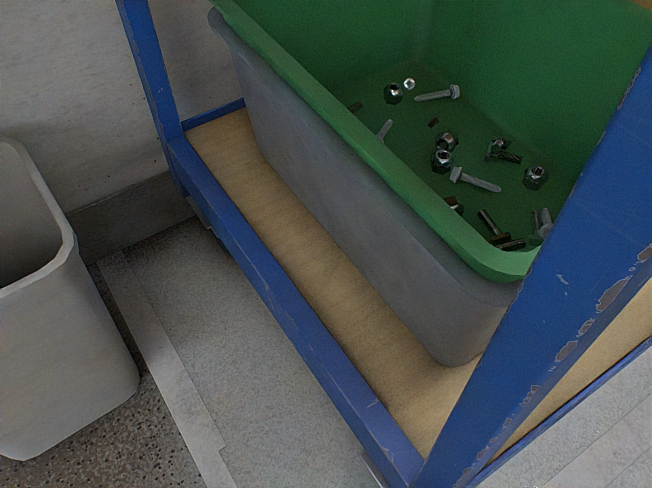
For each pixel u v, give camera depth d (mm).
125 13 501
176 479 624
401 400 455
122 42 607
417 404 453
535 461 636
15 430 571
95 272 797
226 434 655
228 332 738
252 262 526
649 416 668
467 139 600
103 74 620
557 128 556
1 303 427
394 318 503
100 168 705
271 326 743
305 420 665
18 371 506
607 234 135
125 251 820
